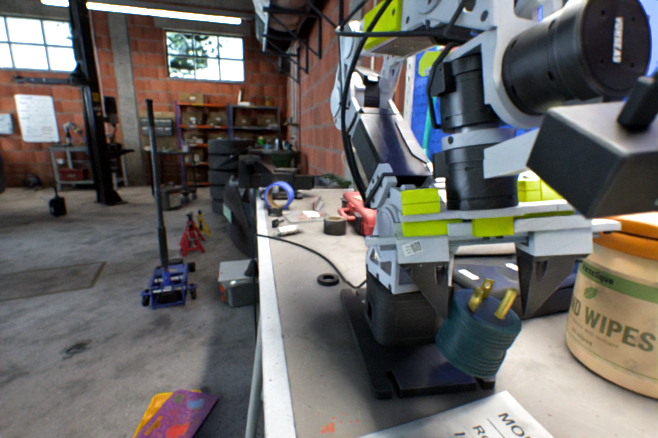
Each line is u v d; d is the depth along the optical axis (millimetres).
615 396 312
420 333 364
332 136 3113
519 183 285
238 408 1355
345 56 428
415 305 354
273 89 7260
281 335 396
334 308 461
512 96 208
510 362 355
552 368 348
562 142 141
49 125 6399
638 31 176
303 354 361
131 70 6513
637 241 296
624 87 174
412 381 310
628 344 312
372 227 762
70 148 6052
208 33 6792
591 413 291
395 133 413
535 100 199
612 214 132
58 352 1678
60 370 1552
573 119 137
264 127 6943
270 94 7269
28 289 2340
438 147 1240
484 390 315
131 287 2399
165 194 4797
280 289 515
